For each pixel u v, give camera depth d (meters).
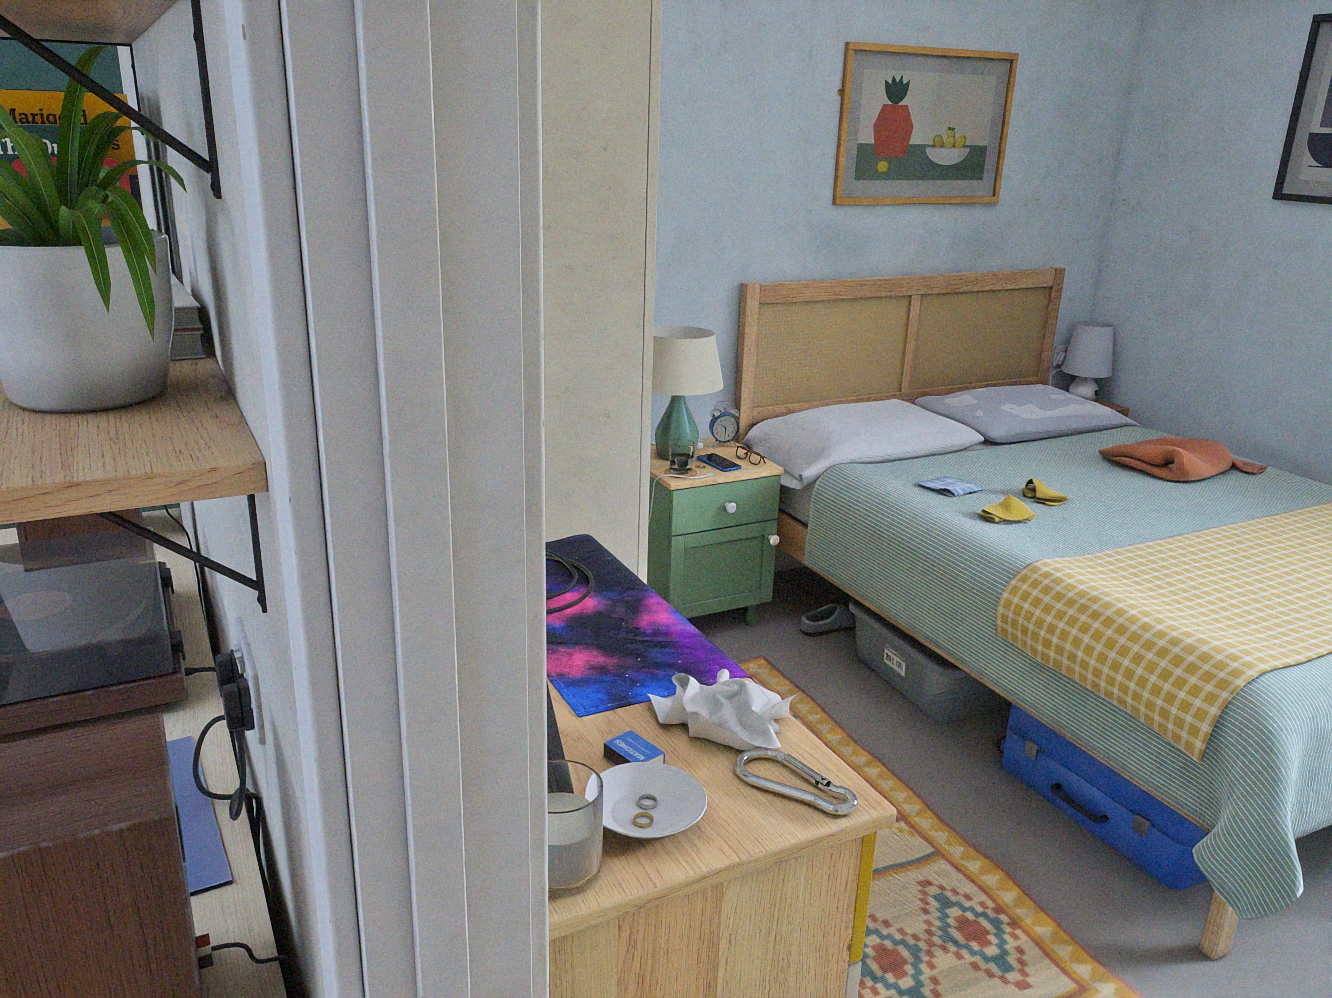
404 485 0.522
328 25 0.453
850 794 1.065
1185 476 3.183
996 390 3.844
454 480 0.546
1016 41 3.680
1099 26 3.824
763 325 3.529
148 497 0.726
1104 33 3.845
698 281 3.414
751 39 3.230
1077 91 3.875
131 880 0.839
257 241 0.494
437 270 0.496
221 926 1.091
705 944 1.018
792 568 3.970
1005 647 2.553
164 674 1.443
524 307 0.546
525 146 0.520
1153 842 2.391
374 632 0.553
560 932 0.912
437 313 0.502
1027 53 3.718
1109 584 2.444
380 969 0.625
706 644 1.367
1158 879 2.393
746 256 3.465
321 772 0.579
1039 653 2.421
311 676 0.558
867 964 2.127
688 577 3.289
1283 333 3.584
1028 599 2.462
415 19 0.457
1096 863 2.447
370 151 0.466
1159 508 2.997
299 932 1.045
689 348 3.165
